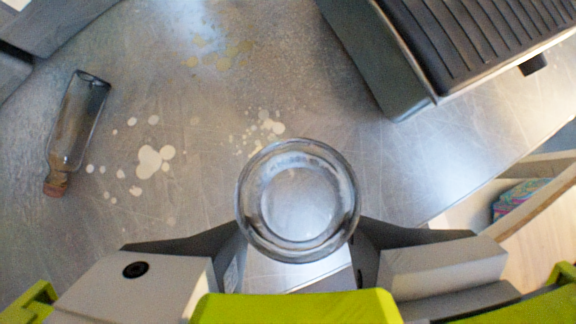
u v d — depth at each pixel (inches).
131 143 8.87
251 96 8.61
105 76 9.26
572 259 8.15
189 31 9.07
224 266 3.11
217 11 9.02
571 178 9.23
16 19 6.76
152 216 8.56
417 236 2.89
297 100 8.47
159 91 8.94
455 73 3.99
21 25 7.15
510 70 7.90
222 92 8.71
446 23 4.11
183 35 9.08
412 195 7.90
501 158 7.69
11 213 9.28
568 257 8.20
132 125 8.93
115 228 8.65
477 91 7.97
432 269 2.13
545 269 8.32
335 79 8.43
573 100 7.50
